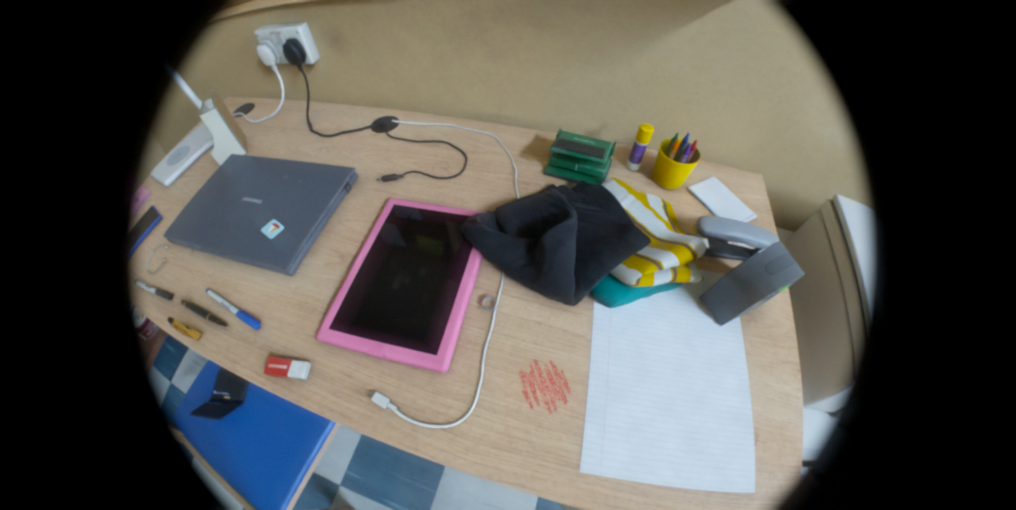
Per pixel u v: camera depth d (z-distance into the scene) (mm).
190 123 1042
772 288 346
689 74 517
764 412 360
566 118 661
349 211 563
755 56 455
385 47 637
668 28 471
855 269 412
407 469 964
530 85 625
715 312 426
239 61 753
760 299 355
